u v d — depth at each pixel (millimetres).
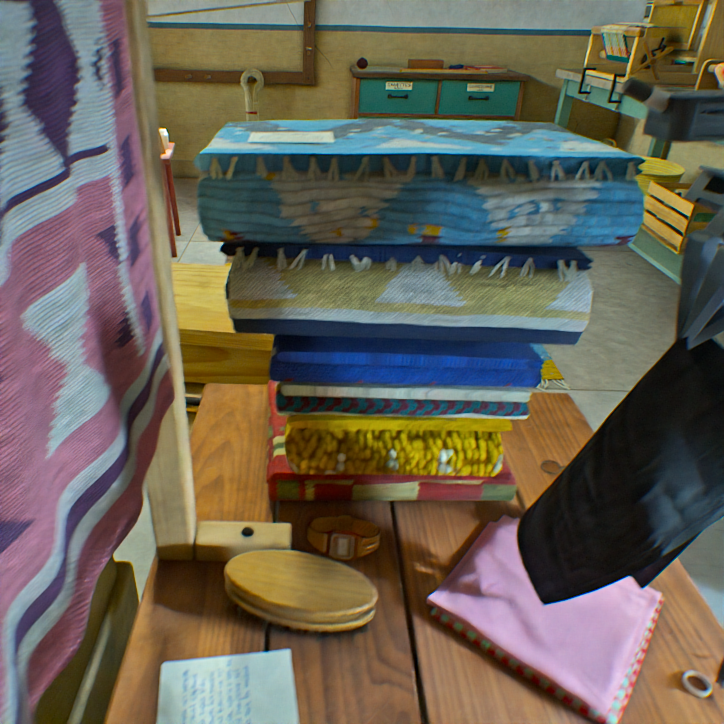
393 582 601
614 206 503
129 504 343
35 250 235
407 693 503
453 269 540
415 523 671
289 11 3630
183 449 550
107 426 309
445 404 587
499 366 570
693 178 3108
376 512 685
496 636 537
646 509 468
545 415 857
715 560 752
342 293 539
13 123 211
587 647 533
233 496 704
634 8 3576
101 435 305
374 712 489
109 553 332
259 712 487
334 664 524
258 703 493
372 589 540
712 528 799
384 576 607
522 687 509
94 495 310
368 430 637
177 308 1054
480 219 501
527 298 534
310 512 683
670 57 2669
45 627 259
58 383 263
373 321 549
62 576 266
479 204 499
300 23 3660
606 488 480
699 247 411
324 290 539
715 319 412
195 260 2783
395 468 638
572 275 540
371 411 588
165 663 522
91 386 288
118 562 1060
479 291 535
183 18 3663
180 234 3086
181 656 529
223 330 985
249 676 513
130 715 484
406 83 3413
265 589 537
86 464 299
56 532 261
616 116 3877
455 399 587
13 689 215
